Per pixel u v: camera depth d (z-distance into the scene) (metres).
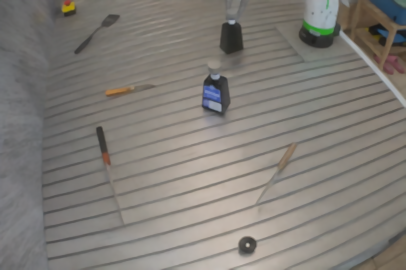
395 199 0.805
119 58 1.247
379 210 0.779
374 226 0.751
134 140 0.980
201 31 1.332
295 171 0.881
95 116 1.053
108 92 1.104
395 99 1.053
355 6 2.357
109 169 0.908
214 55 1.220
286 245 0.748
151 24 1.396
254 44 1.256
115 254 0.753
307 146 0.932
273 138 0.958
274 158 0.913
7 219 0.597
